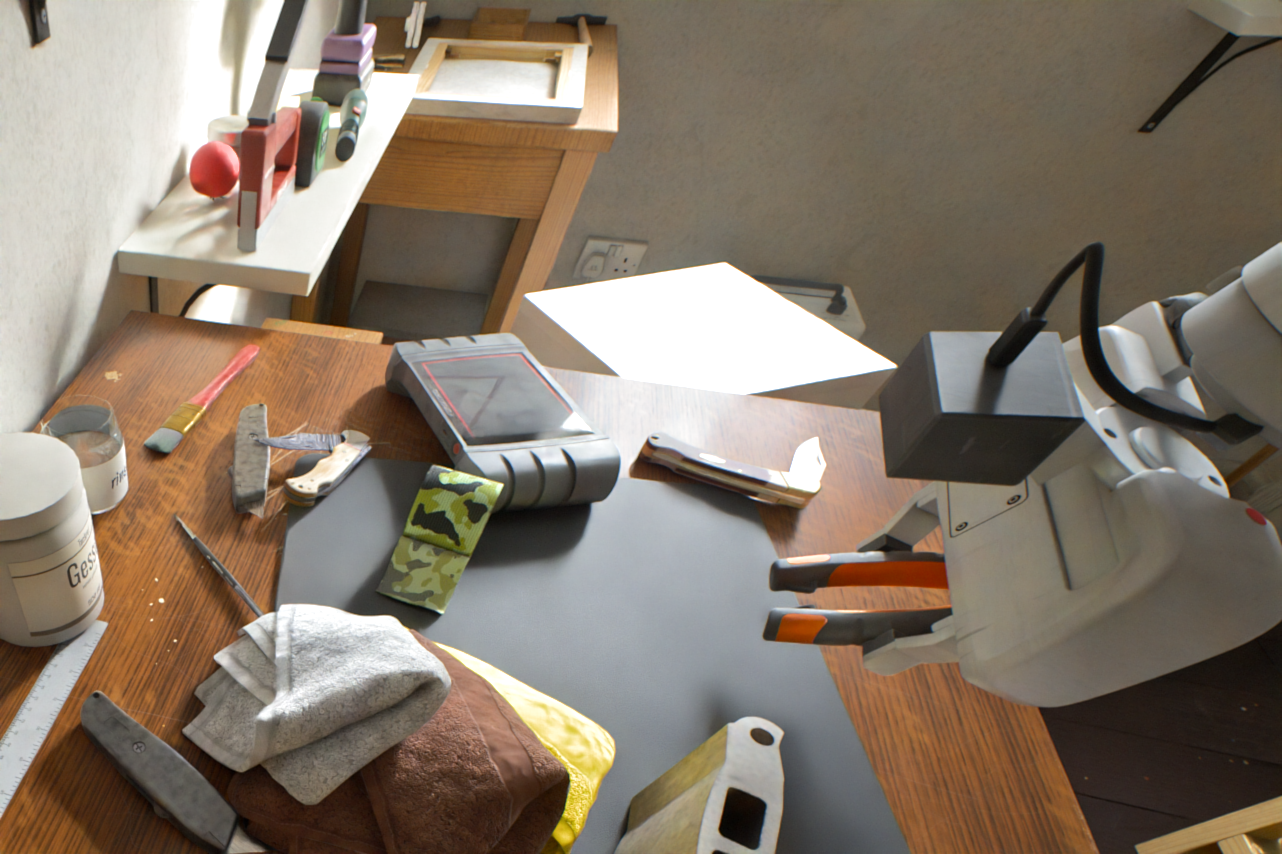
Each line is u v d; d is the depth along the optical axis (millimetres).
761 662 423
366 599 464
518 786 306
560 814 319
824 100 1388
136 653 449
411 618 453
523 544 490
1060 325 1534
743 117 1443
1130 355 297
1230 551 245
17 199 534
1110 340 306
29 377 621
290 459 563
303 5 625
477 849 308
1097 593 263
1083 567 278
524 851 320
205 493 541
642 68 1435
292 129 696
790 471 517
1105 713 1435
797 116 1417
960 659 306
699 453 522
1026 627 285
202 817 359
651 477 534
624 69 1445
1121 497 265
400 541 462
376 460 551
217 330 688
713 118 1458
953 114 1347
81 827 379
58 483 377
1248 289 237
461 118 1088
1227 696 1449
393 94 974
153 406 614
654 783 352
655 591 460
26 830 379
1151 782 1342
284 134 674
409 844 316
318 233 716
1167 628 253
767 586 459
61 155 573
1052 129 1321
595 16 1363
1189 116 1258
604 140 1047
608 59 1245
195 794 367
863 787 372
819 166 1463
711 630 439
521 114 1067
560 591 462
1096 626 261
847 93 1370
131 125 670
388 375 595
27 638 444
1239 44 1183
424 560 458
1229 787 1331
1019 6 1225
